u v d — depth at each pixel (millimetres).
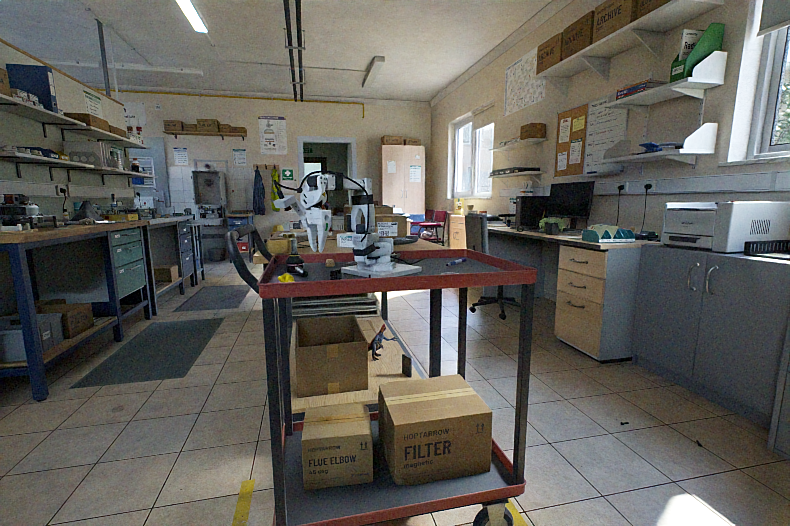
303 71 5521
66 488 1378
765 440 1635
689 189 2433
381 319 2658
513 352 2584
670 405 1911
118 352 2609
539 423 1760
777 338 1624
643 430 1705
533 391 2055
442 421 1106
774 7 2051
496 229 3480
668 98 2548
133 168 4080
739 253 1856
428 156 7466
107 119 3882
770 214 1859
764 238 1875
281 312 1280
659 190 2638
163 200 6473
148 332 3005
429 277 917
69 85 3272
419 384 1310
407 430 1085
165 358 2503
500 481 1133
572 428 1721
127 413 1862
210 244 6834
